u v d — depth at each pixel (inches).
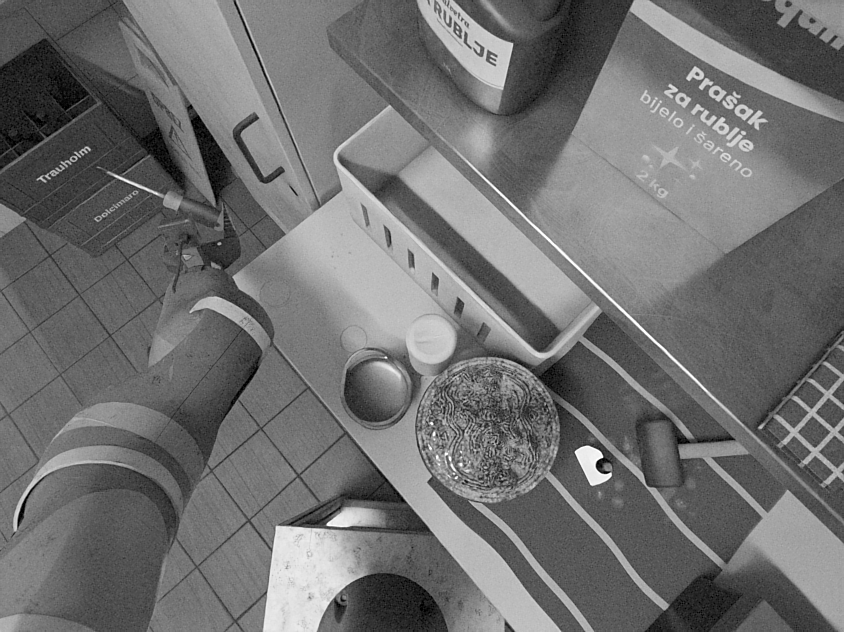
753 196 17.16
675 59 15.59
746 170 16.62
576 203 20.70
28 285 74.23
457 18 18.76
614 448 33.64
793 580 31.52
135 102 75.08
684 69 15.61
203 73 34.79
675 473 30.90
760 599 25.70
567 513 32.58
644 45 16.02
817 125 13.95
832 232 20.32
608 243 20.23
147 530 15.66
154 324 72.59
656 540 32.13
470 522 32.43
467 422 26.31
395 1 23.48
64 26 60.99
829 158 14.36
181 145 69.92
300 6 23.90
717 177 17.67
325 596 37.41
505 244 37.28
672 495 32.84
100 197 67.20
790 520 32.45
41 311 73.17
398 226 29.63
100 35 64.63
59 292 73.92
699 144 17.21
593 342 35.53
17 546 13.57
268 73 25.60
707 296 19.63
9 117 63.32
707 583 29.97
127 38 59.15
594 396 34.55
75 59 64.68
